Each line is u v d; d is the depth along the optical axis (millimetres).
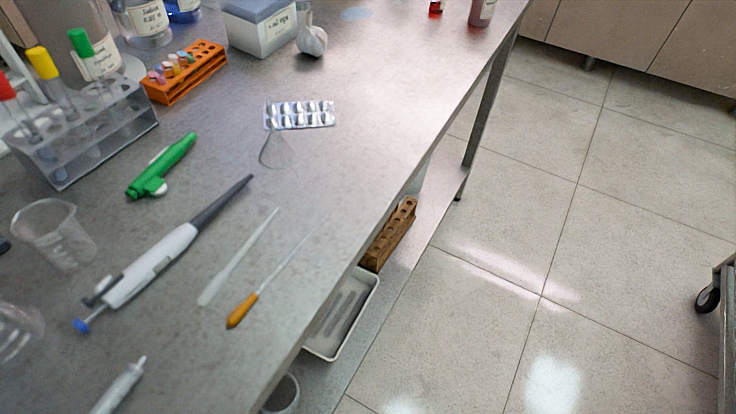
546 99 2123
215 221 526
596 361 1299
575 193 1732
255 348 430
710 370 1296
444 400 1211
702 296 1397
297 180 575
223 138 620
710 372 1292
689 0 1849
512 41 1140
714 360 1316
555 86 2196
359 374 1246
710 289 1370
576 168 1823
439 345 1311
